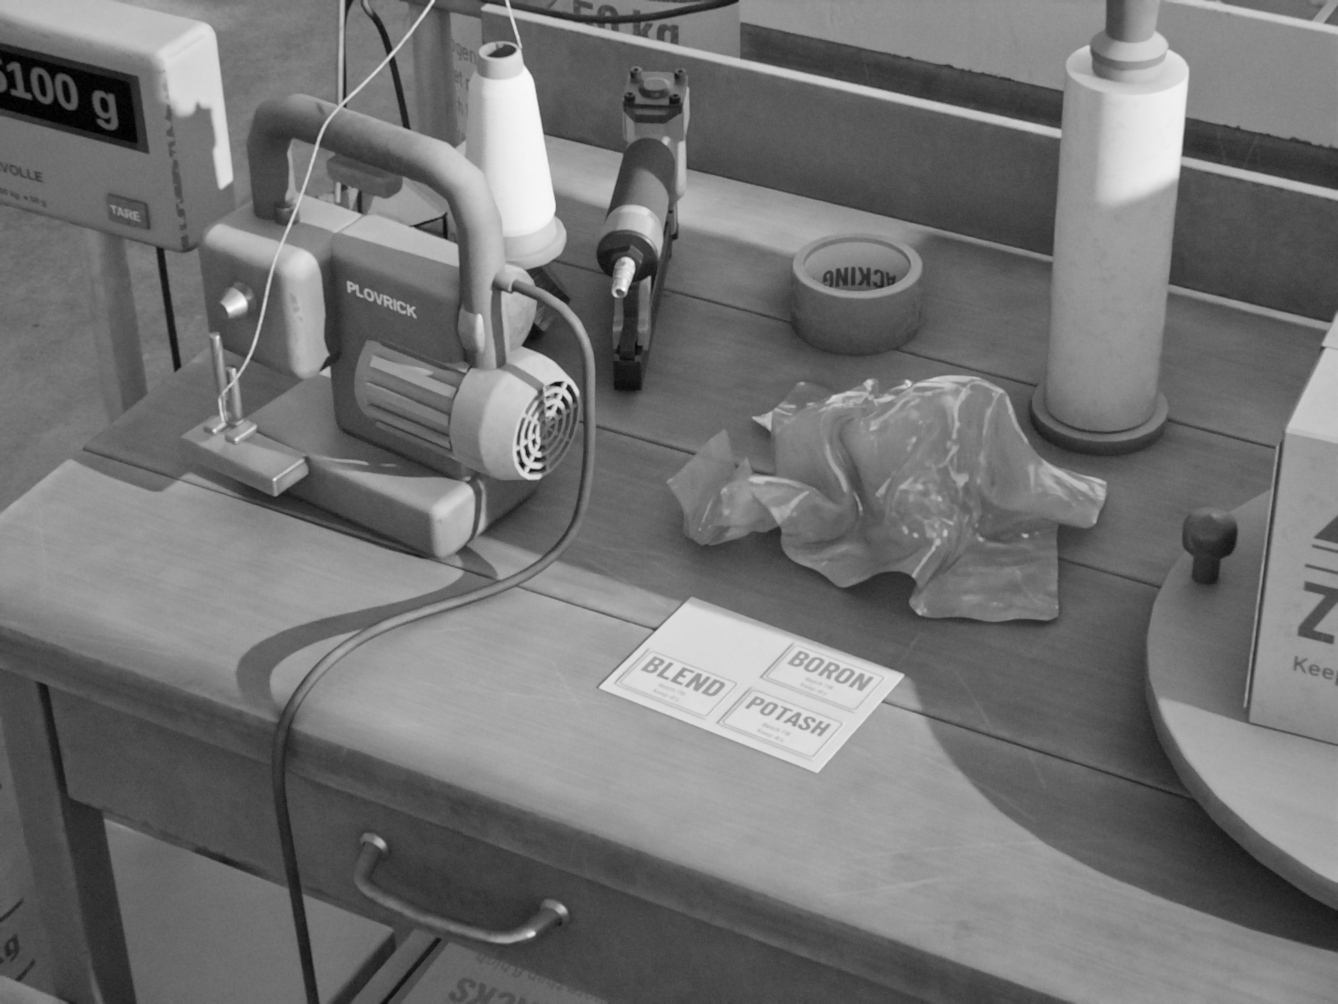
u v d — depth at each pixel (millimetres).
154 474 1878
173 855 2677
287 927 2594
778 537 1806
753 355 1985
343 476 1802
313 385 1881
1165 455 1873
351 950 2567
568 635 1726
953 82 2353
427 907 1738
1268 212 1982
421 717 1664
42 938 2337
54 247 3854
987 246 2104
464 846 1689
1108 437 1871
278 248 1724
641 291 1935
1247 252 2007
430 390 1736
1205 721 1574
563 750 1637
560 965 1704
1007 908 1522
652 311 1989
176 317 3696
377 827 1720
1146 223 1784
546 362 1734
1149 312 1827
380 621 1720
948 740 1638
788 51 2416
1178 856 1553
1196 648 1628
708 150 2191
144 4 4486
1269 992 1467
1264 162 2251
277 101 1726
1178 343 1987
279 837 1774
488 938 1657
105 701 1737
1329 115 2202
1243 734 1564
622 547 1800
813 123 2130
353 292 1752
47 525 1832
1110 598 1746
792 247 2108
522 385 1711
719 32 2936
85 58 2249
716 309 2037
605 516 1828
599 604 1751
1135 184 1765
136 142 2269
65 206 2352
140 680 1709
